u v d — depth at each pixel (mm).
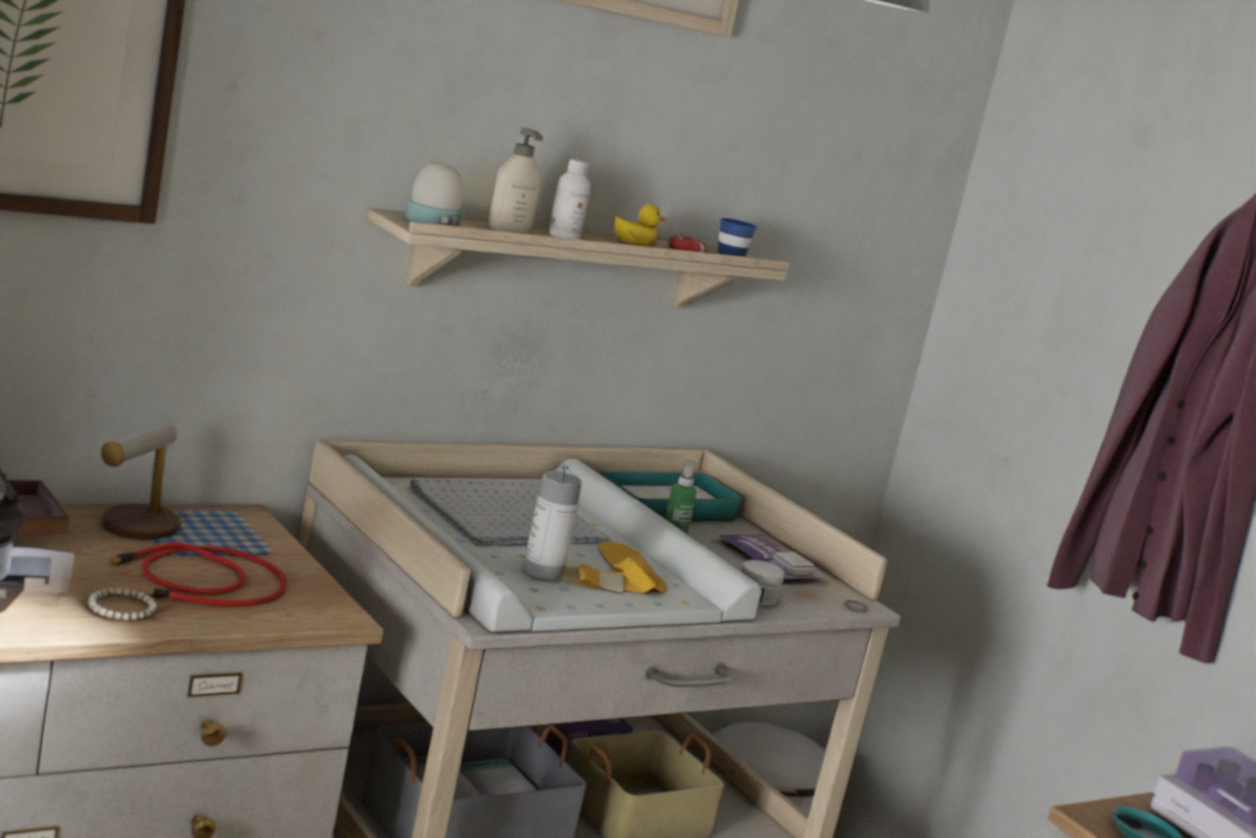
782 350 3284
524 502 2840
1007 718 3266
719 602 2587
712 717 3508
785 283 3233
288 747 2387
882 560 2806
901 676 3508
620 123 2920
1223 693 2871
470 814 2589
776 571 2706
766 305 3226
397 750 2662
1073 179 3174
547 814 2674
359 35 2616
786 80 3079
